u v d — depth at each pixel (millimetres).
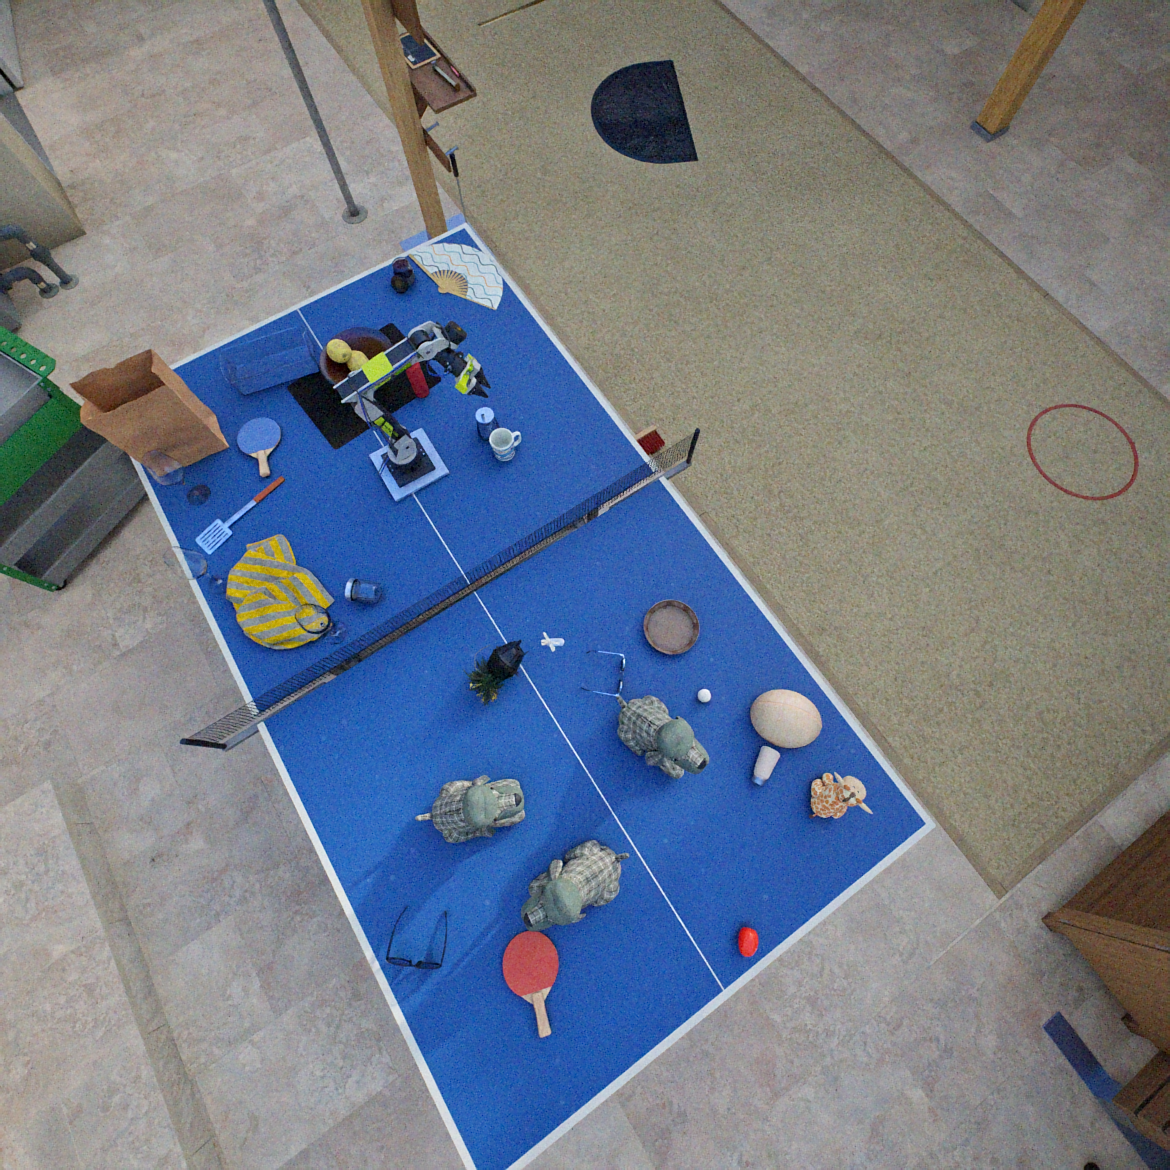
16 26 4097
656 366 3240
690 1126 2188
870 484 3021
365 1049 2257
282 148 3744
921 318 3351
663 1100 2212
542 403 2273
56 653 2728
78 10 4154
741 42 4082
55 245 3476
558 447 2213
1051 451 3086
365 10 2391
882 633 2777
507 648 1842
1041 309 3376
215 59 4001
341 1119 2189
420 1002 1657
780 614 2802
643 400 3172
